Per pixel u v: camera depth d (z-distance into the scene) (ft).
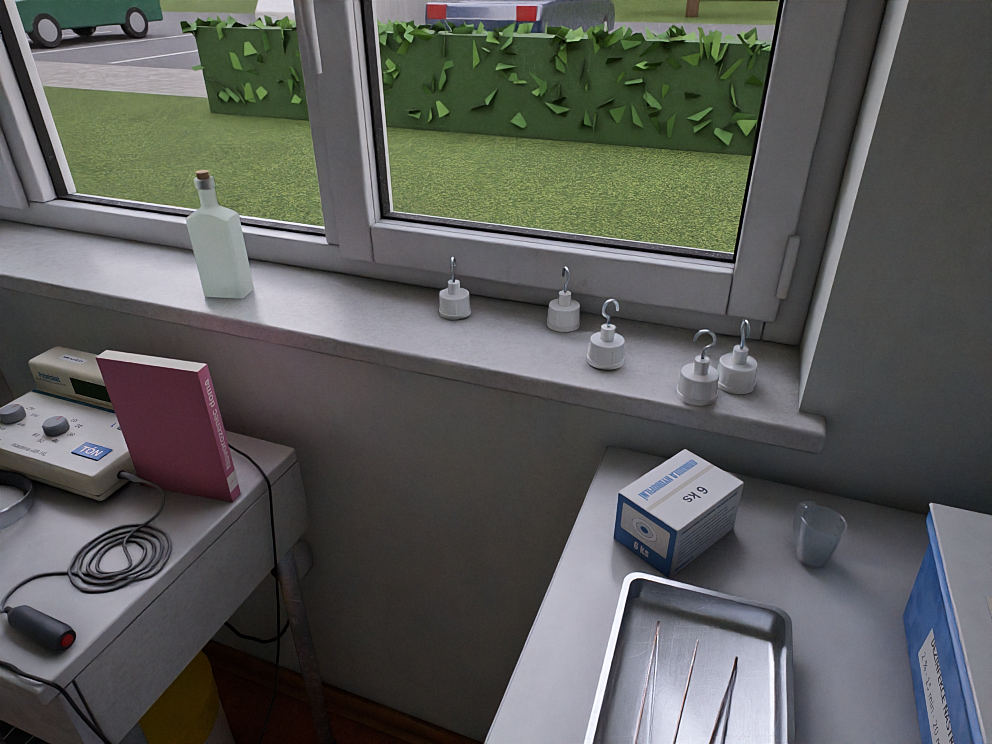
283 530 3.460
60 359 3.544
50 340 4.086
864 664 1.979
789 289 2.880
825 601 2.174
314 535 4.071
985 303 2.160
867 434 2.512
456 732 4.569
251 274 3.715
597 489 2.641
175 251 4.018
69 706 2.415
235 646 5.120
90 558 2.775
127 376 2.838
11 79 3.978
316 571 4.247
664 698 1.887
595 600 2.181
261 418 3.725
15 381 4.447
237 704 4.918
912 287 2.215
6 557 2.800
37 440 3.213
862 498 2.645
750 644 2.035
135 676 2.682
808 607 2.154
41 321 4.026
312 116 3.306
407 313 3.292
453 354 2.945
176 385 2.792
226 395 3.738
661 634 2.066
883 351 2.347
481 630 3.928
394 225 3.404
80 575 2.688
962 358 2.265
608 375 2.790
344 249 3.532
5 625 2.511
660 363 2.872
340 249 3.542
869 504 2.562
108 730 2.601
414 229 3.352
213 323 3.305
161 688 2.833
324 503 3.886
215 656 5.233
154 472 3.109
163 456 3.037
